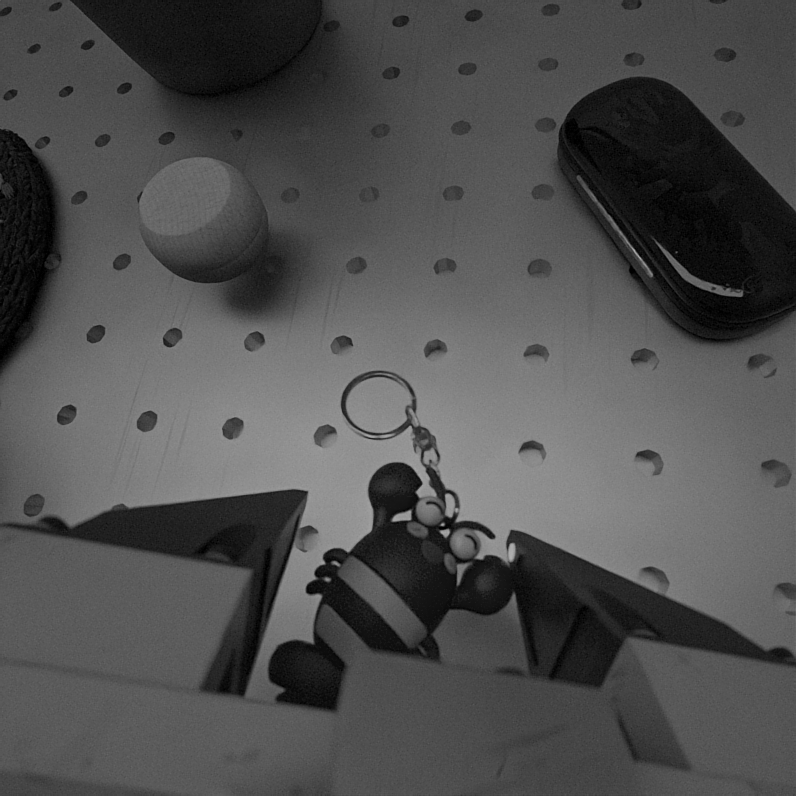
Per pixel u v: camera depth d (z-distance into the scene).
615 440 0.231
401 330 0.267
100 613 0.062
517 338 0.255
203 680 0.057
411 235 0.287
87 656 0.056
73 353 0.295
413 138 0.312
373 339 0.268
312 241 0.297
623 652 0.078
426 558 0.121
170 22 0.292
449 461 0.239
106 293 0.307
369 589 0.117
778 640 0.195
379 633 0.115
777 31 0.297
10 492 0.270
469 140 0.305
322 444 0.265
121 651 0.058
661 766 0.058
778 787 0.060
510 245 0.275
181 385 0.276
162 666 0.057
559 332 0.253
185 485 0.256
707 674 0.074
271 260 0.301
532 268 0.276
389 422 0.250
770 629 0.197
